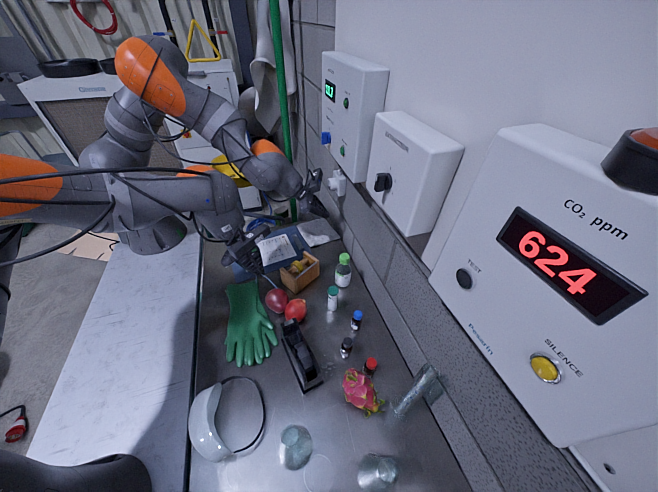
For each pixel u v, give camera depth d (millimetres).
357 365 716
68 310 1873
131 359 756
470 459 538
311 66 1076
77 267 2184
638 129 184
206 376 697
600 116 226
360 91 531
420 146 380
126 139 779
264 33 1162
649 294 176
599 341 210
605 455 275
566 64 242
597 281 200
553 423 263
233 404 647
